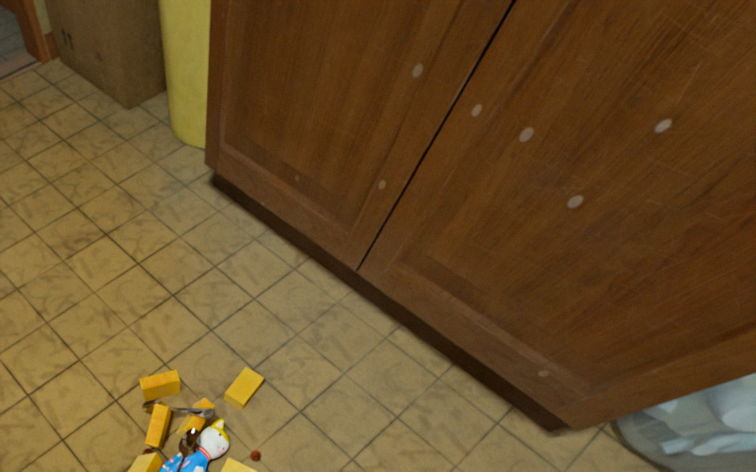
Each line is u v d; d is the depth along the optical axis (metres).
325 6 0.472
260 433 0.649
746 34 0.281
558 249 0.445
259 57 0.577
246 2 0.542
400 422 0.647
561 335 0.499
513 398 0.641
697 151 0.329
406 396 0.665
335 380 0.682
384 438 0.637
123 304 0.766
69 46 1.028
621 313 0.438
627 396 0.484
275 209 0.745
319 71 0.524
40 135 0.985
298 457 0.630
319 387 0.678
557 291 0.472
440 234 0.537
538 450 0.619
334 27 0.478
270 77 0.584
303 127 0.594
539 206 0.434
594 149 0.374
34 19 1.025
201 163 0.919
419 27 0.417
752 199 0.323
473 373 0.669
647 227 0.380
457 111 0.436
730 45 0.288
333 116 0.548
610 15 0.320
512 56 0.377
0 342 0.742
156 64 0.966
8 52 1.145
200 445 0.592
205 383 0.690
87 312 0.761
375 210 0.587
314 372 0.690
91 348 0.728
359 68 0.485
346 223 0.648
